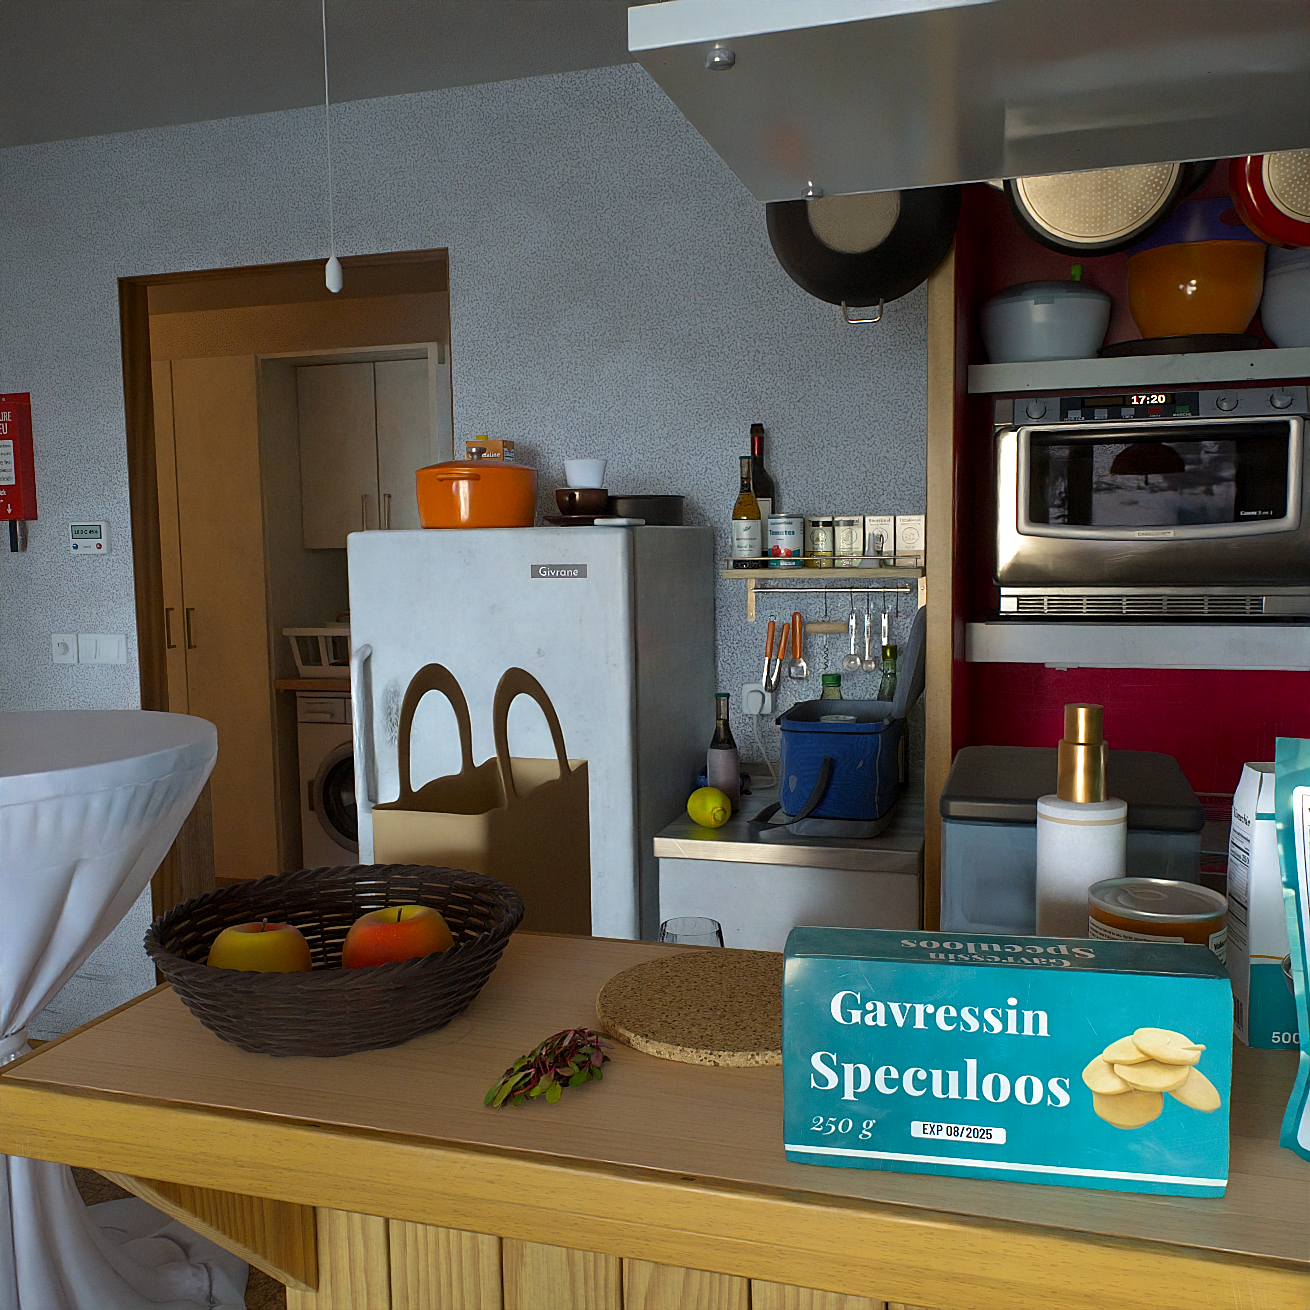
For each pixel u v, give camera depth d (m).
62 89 2.797
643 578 2.237
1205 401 2.045
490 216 2.825
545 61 2.677
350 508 4.915
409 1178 0.666
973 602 2.545
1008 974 0.605
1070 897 0.792
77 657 3.275
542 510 2.855
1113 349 2.226
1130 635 2.187
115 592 3.230
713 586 2.713
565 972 0.923
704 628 2.645
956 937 0.651
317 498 4.955
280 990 0.731
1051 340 2.275
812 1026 0.626
